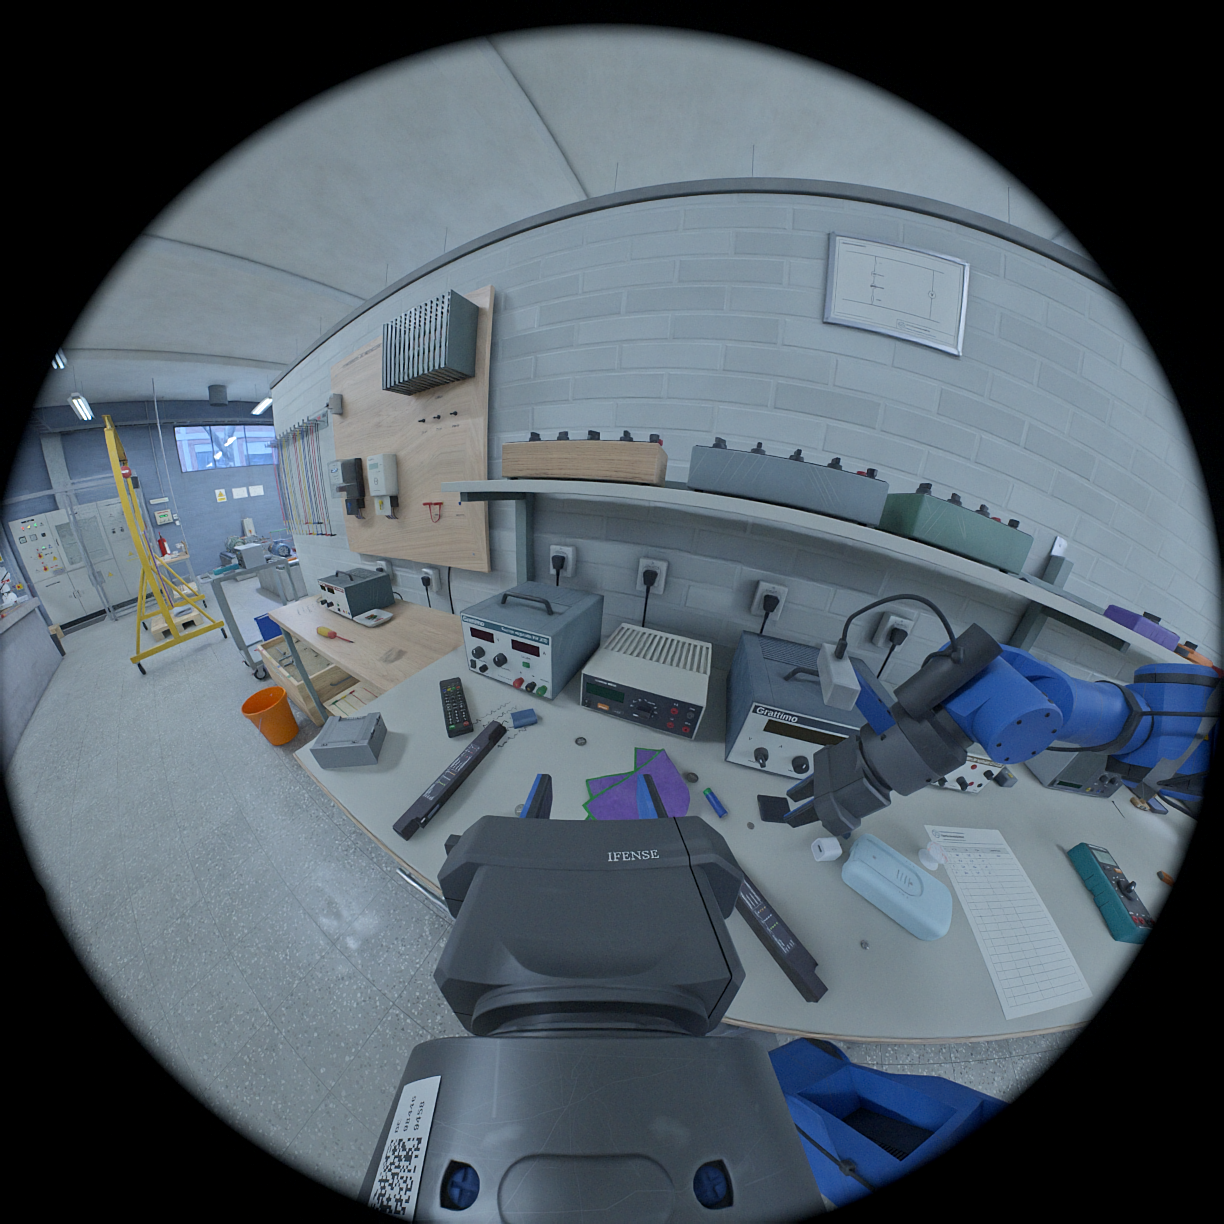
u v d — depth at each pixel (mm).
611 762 463
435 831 320
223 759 964
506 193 1016
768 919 235
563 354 600
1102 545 257
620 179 933
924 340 311
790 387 477
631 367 570
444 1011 482
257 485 4261
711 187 293
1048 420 246
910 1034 107
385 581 1015
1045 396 229
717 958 53
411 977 540
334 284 1535
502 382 681
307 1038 295
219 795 804
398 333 560
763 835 349
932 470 423
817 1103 111
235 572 1267
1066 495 279
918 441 413
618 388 603
